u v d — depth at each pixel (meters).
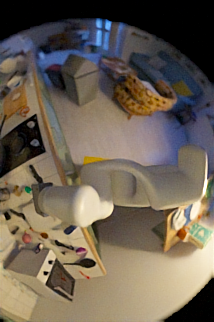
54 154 0.459
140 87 0.561
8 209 0.510
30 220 0.482
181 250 0.341
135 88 0.628
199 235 0.256
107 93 1.215
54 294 0.272
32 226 0.485
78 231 0.486
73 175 0.893
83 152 1.334
